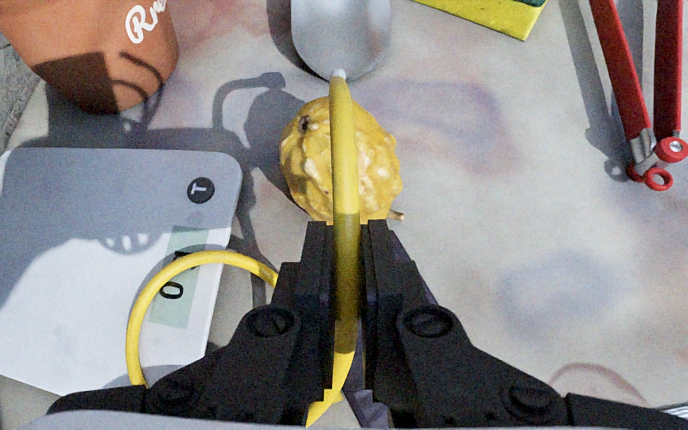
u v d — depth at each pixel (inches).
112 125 11.73
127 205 9.67
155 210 9.48
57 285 9.19
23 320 9.01
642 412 2.05
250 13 12.62
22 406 8.93
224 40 12.30
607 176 8.65
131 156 10.22
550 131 9.34
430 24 11.26
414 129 9.97
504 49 10.51
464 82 10.28
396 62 10.88
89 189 10.08
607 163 8.77
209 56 12.12
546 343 7.61
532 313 7.88
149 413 2.50
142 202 9.63
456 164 9.43
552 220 8.52
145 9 9.46
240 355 2.62
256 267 8.49
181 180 9.67
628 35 10.05
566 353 7.45
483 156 9.39
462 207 9.01
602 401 2.16
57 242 9.65
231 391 2.32
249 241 9.56
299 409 3.12
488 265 8.43
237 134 10.77
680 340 7.12
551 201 8.68
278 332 2.89
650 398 6.85
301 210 9.64
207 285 8.57
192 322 8.33
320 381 3.18
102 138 11.60
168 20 10.79
